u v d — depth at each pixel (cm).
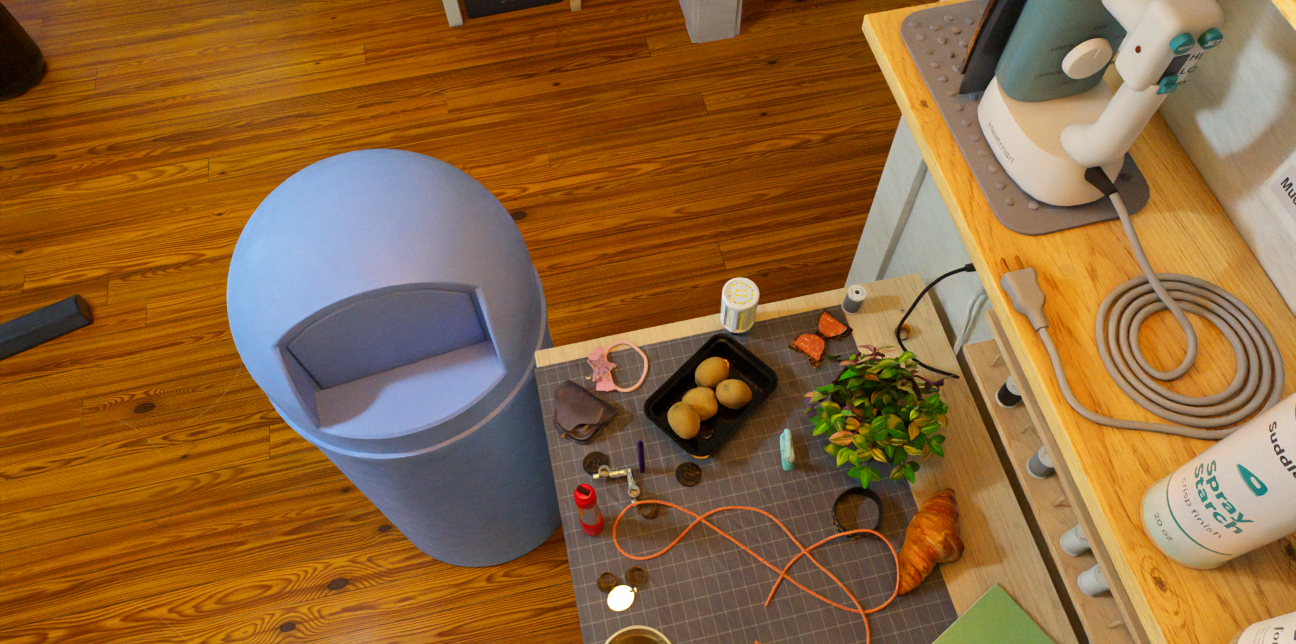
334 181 123.6
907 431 113.5
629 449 124.7
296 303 117.9
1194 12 57.5
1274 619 55.2
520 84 272.3
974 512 119.7
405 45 281.0
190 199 253.1
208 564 203.3
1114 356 68.4
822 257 240.8
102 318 234.8
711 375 125.0
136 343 231.1
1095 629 96.8
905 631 112.5
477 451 146.1
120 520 208.6
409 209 122.2
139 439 218.2
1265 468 49.9
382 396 133.7
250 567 202.9
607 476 120.1
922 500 120.6
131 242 246.3
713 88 270.5
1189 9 57.6
